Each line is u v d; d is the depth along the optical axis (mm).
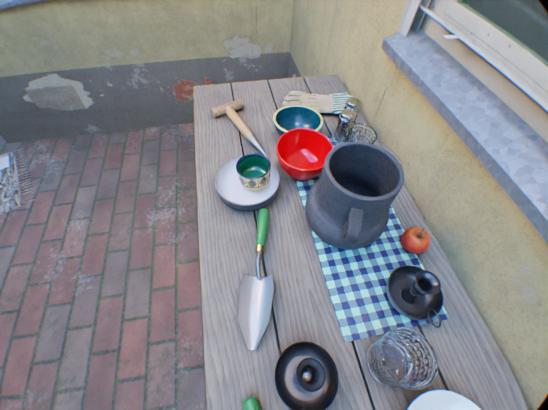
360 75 974
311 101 938
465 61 603
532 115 481
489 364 504
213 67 1841
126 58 1692
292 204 714
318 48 1330
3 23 1410
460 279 642
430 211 715
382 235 663
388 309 562
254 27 1685
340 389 480
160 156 1947
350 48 1016
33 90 1736
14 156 1921
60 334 1260
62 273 1433
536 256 462
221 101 970
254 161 735
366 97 955
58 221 1619
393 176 553
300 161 774
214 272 603
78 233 1574
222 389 477
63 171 1850
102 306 1340
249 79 1958
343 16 1033
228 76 1912
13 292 1367
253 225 675
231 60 1825
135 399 1123
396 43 725
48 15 1436
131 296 1372
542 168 446
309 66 1497
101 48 1620
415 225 684
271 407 463
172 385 1156
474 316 556
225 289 582
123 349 1231
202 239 650
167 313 1328
